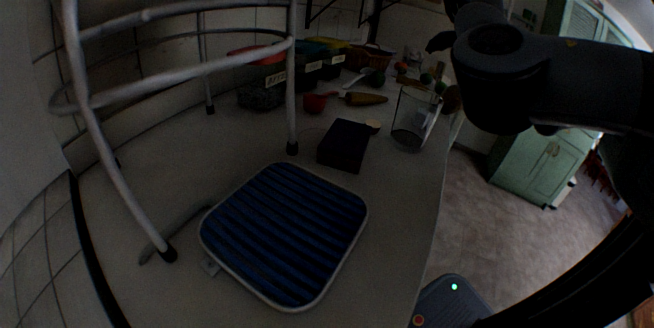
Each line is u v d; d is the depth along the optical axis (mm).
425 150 362
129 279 121
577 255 1004
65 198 130
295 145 298
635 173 82
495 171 1623
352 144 294
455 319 608
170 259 149
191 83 364
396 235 220
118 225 159
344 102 475
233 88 476
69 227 108
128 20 69
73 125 163
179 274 146
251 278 150
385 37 1063
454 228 1287
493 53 123
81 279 80
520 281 927
